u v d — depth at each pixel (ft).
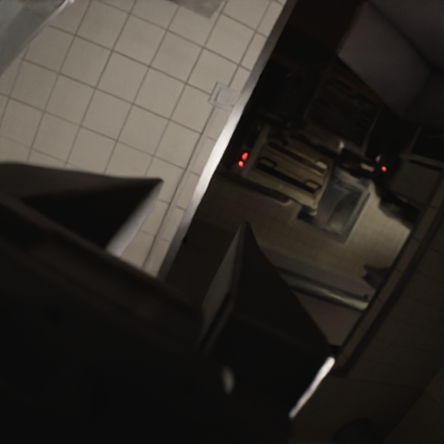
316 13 8.660
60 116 4.015
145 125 4.264
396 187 7.129
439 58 4.397
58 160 4.176
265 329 0.195
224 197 20.709
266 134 16.646
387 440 7.476
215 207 20.796
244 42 4.161
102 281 0.172
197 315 0.182
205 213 20.794
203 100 4.304
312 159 17.532
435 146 14.493
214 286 0.353
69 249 0.186
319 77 12.840
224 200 20.767
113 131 4.208
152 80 4.106
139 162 4.394
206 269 14.469
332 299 16.418
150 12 3.833
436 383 7.006
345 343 6.647
